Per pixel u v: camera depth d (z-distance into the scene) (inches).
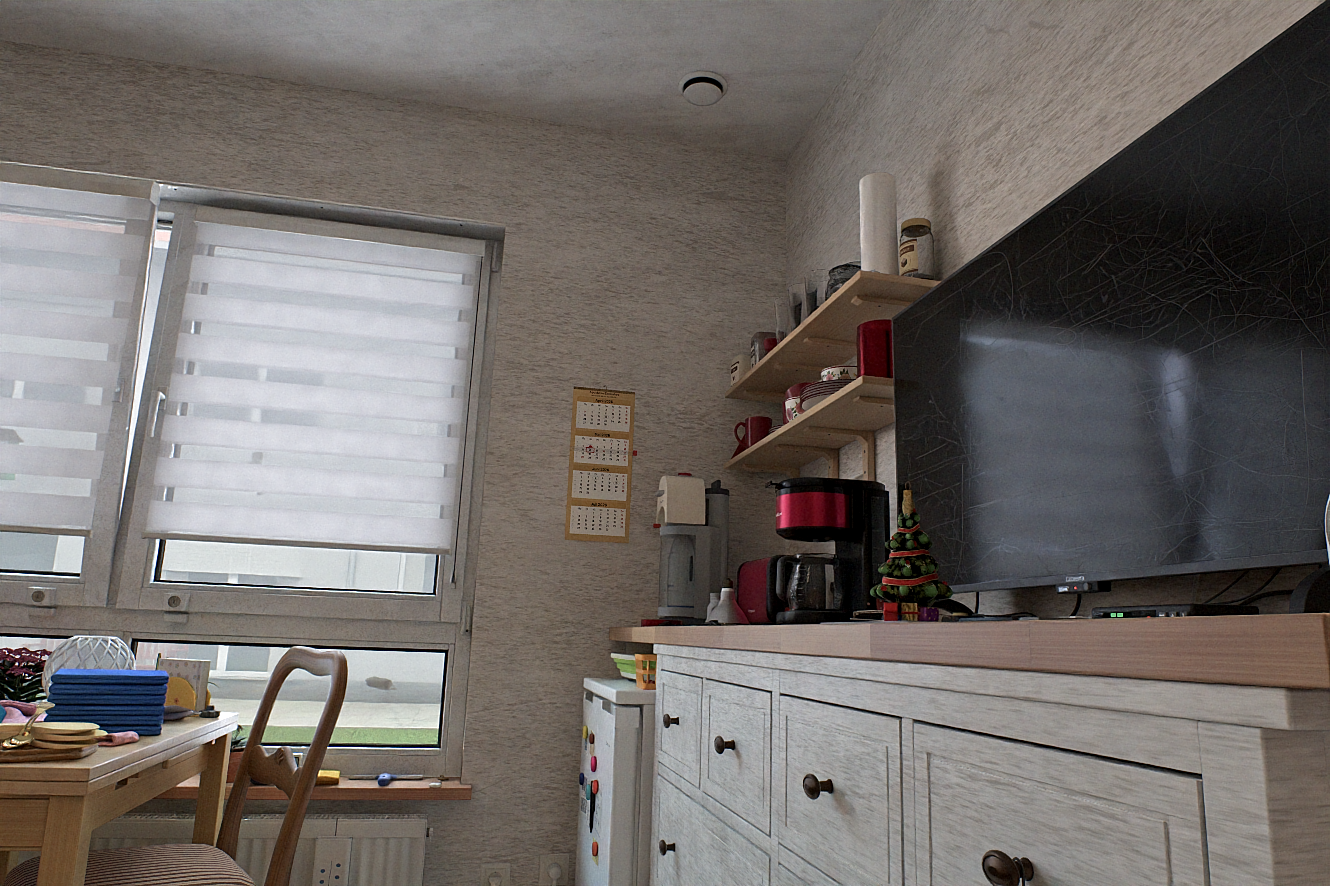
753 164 117.96
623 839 72.80
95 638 76.82
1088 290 47.46
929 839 30.22
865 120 93.71
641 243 111.38
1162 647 20.34
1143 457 42.45
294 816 63.25
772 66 99.91
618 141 113.80
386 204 104.42
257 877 82.85
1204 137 40.11
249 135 102.22
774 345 95.76
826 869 38.17
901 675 32.87
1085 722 23.16
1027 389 52.21
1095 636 22.60
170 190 100.41
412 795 88.97
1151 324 42.63
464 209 106.66
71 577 91.11
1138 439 42.89
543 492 101.44
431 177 106.54
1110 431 44.90
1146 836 20.66
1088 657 22.79
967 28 73.82
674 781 65.97
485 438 105.90
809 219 108.33
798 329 84.86
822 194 104.61
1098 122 56.32
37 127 96.51
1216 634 18.86
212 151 100.75
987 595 64.44
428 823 90.87
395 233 105.81
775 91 104.54
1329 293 33.32
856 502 73.50
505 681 95.86
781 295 114.59
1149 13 52.29
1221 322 38.41
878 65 91.45
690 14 91.82
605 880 72.92
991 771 27.17
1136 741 21.31
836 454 93.46
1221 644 18.71
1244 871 17.91
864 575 72.49
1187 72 48.96
